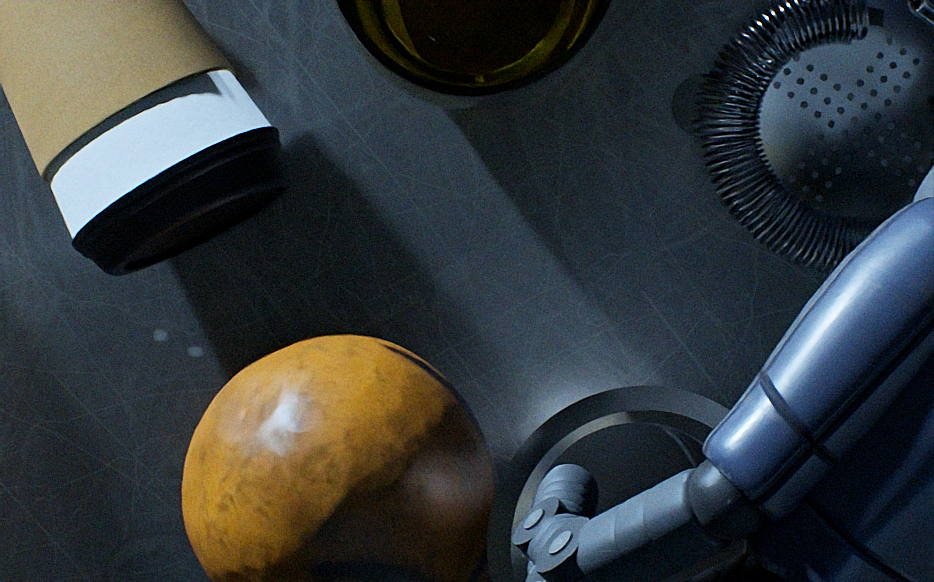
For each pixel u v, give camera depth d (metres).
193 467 0.556
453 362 0.618
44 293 0.616
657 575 0.367
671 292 0.617
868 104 0.614
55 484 0.618
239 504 0.536
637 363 0.618
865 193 0.615
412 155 0.615
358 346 0.557
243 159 0.560
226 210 0.583
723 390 0.619
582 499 0.405
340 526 0.530
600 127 0.615
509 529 0.528
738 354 0.618
